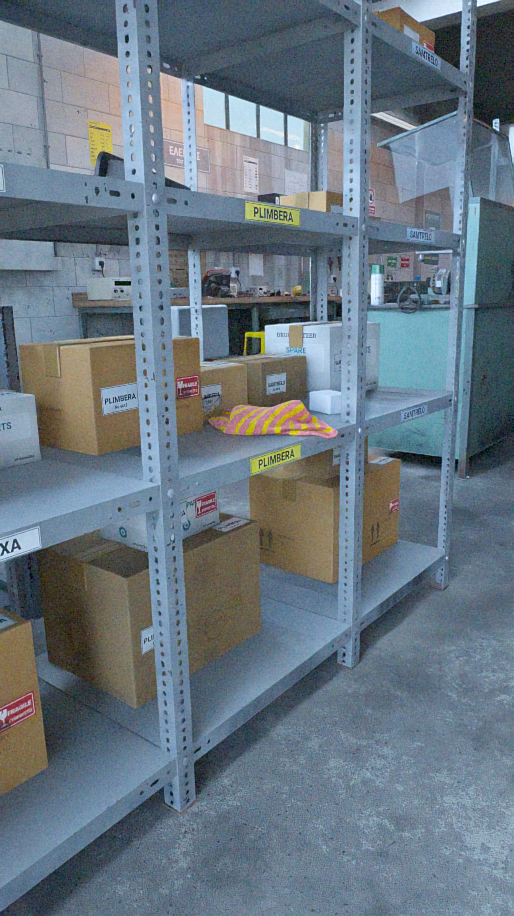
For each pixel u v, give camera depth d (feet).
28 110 13.658
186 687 3.745
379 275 10.995
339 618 5.320
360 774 4.158
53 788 3.535
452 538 8.166
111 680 4.331
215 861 3.523
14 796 3.478
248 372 5.525
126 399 4.103
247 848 3.606
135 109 2.950
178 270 17.443
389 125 23.051
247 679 4.537
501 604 6.404
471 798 3.930
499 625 5.998
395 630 5.954
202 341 5.631
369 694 5.002
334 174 22.790
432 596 6.610
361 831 3.706
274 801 3.947
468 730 4.556
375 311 11.101
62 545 4.547
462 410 10.492
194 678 4.560
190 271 5.553
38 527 2.814
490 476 10.891
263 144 19.648
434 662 5.419
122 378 4.073
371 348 6.497
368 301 21.924
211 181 18.162
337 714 4.770
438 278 11.427
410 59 4.822
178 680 3.681
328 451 6.011
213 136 17.977
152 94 2.969
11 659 3.411
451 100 29.192
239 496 10.066
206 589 4.588
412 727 4.604
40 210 3.512
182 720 4.104
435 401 5.955
